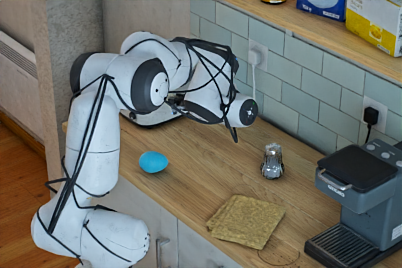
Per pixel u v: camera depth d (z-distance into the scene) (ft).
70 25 10.099
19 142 13.530
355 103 7.388
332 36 6.577
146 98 5.594
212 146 8.006
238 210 7.054
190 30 8.966
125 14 9.930
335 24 6.777
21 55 12.109
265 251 6.673
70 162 5.603
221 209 7.087
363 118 7.255
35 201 12.149
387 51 6.309
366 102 7.272
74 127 5.541
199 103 6.826
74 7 10.028
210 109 6.851
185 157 7.842
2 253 11.122
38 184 12.519
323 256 6.414
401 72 6.059
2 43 12.512
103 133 5.530
